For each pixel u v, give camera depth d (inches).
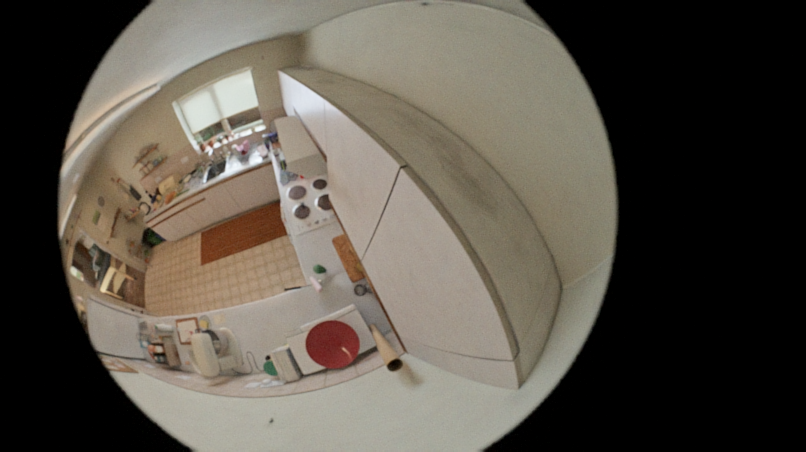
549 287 3.83
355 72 26.92
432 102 15.57
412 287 13.36
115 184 33.16
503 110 7.63
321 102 19.61
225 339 27.54
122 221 47.14
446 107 14.07
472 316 6.37
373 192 15.45
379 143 11.81
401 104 18.15
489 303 5.16
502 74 5.45
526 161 7.34
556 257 4.61
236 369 25.09
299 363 23.07
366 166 14.92
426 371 10.90
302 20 19.88
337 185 26.61
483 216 7.83
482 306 5.65
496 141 9.99
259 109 76.96
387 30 13.55
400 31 12.04
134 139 33.20
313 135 30.75
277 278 76.35
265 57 49.08
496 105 8.09
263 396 13.10
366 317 37.53
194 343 18.82
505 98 6.72
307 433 4.58
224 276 74.20
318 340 25.73
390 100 18.86
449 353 8.50
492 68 6.00
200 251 81.24
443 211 8.29
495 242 6.74
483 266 6.20
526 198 8.30
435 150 11.62
